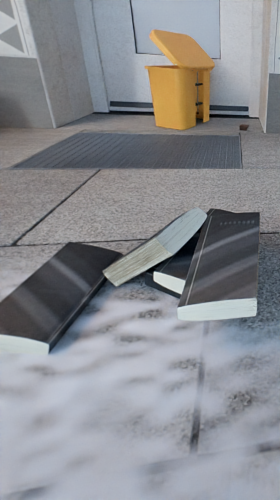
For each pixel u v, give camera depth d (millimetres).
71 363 358
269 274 530
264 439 302
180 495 259
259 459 286
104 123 1445
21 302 393
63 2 1357
